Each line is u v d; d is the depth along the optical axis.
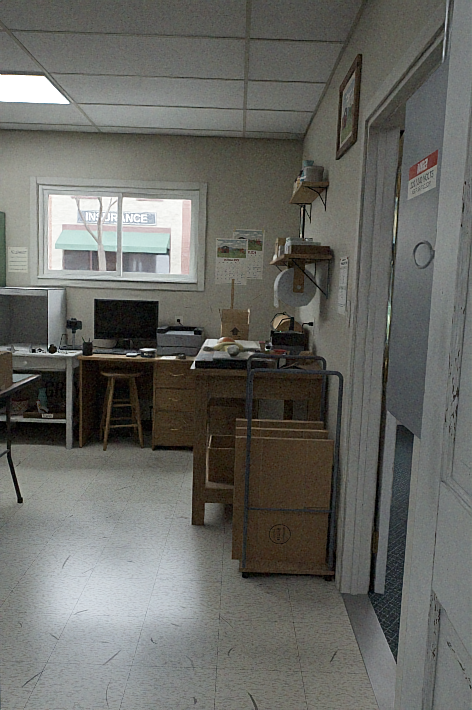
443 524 0.841
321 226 3.678
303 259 3.241
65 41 3.072
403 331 1.383
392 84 1.974
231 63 3.298
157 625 2.335
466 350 0.815
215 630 2.315
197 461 3.253
